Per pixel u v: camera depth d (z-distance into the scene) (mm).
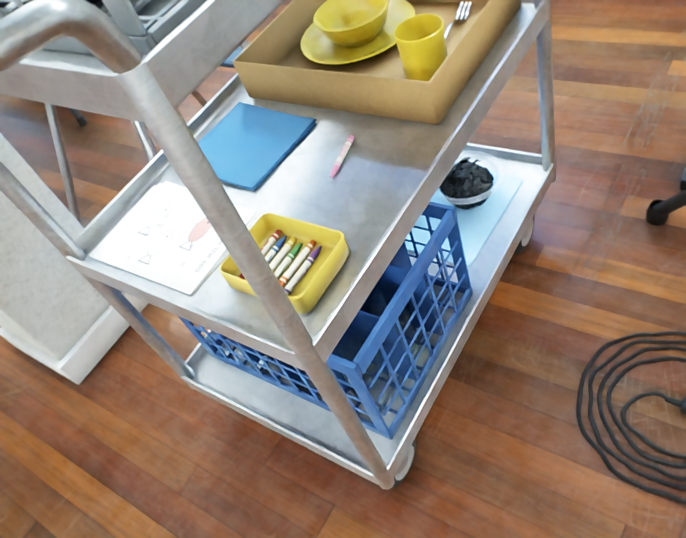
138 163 1931
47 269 1280
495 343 1171
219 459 1179
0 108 2484
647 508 922
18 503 1245
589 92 1549
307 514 1062
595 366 1086
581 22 1747
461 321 1043
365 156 847
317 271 731
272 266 746
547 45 1000
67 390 1403
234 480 1142
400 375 1001
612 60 1603
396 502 1032
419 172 796
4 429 1382
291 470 1123
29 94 485
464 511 993
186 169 446
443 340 1012
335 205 801
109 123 2149
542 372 1107
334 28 1053
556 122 1513
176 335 1417
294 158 890
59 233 835
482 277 1089
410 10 1022
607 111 1488
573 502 956
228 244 509
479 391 1118
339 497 1065
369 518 1028
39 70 442
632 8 1722
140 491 1183
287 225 773
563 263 1244
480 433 1067
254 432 1195
